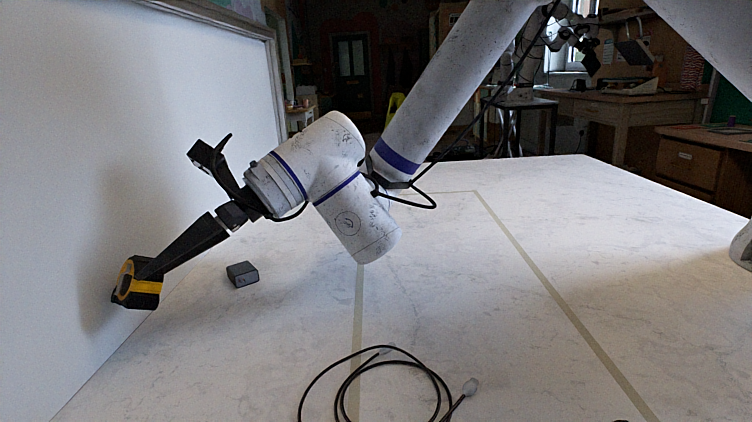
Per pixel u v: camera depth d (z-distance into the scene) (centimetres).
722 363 52.5
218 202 104.8
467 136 685.0
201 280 83.3
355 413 48.3
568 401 48.1
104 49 63.8
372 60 989.0
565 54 475.2
